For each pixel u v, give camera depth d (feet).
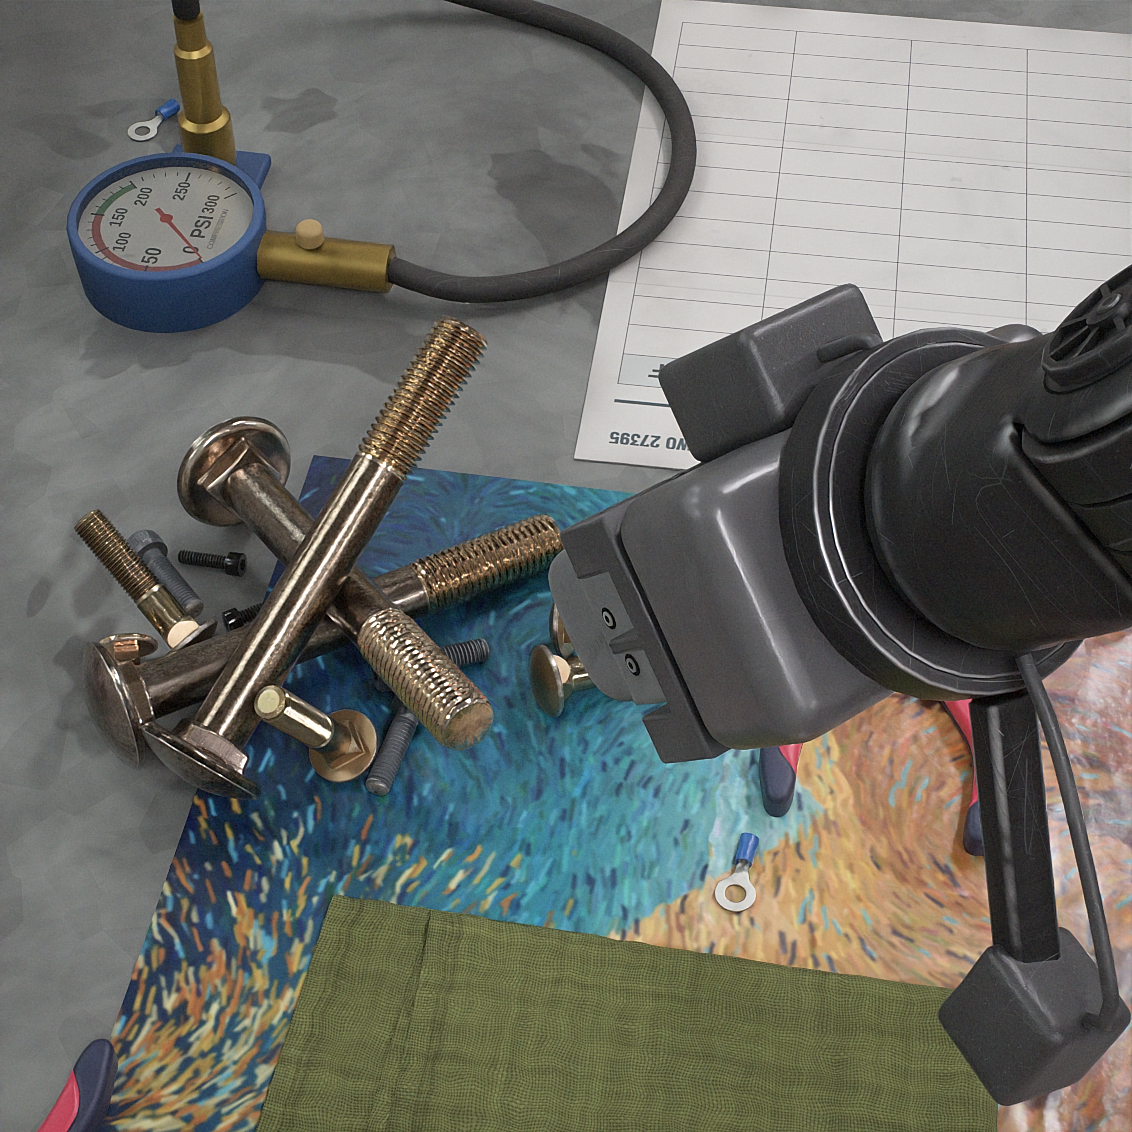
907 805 2.177
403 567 2.299
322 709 2.259
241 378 2.590
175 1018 2.025
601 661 1.626
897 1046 1.985
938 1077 1.962
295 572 2.146
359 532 2.158
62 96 2.952
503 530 2.341
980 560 1.201
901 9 3.073
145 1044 2.007
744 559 1.297
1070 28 3.041
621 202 2.799
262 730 2.242
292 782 2.198
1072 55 2.994
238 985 2.047
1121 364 1.077
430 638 2.137
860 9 3.073
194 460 2.347
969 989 1.377
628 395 2.562
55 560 2.402
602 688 1.643
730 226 2.761
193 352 2.620
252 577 2.384
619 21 3.058
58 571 2.391
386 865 2.134
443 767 2.210
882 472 1.259
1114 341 1.075
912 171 2.831
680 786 2.193
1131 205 2.784
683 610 1.342
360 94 2.951
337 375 2.592
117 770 2.215
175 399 2.567
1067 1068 1.368
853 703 1.322
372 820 2.166
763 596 1.299
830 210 2.781
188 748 2.074
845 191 2.806
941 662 1.300
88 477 2.485
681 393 1.441
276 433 2.390
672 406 1.457
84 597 2.367
